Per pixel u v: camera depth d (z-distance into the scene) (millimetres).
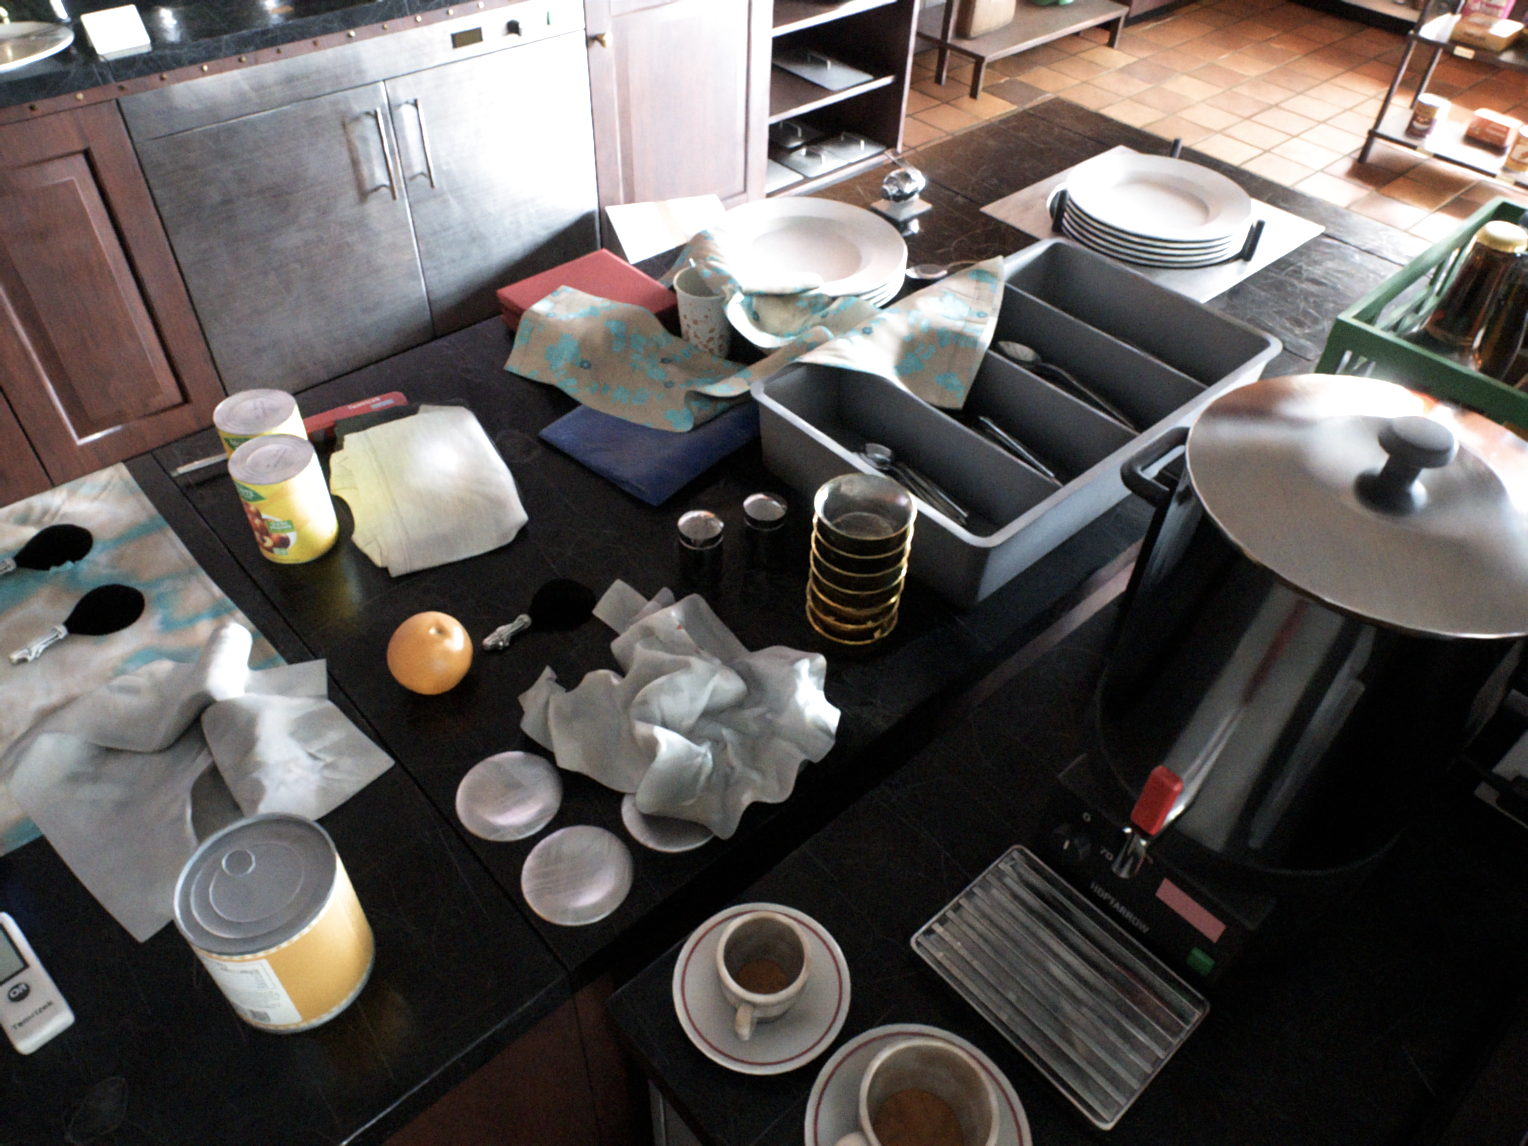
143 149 2105
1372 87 4482
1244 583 587
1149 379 1230
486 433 1227
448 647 935
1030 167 1768
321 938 713
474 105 2515
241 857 725
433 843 866
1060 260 1399
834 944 776
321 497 1061
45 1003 751
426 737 938
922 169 1749
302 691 966
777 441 1156
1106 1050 744
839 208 1537
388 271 2597
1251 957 773
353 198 2441
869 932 804
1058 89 4360
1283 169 3904
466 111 2510
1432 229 3616
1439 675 561
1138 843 666
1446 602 543
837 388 1234
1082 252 1371
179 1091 729
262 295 2421
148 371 2344
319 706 937
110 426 2360
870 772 993
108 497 1138
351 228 2476
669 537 1125
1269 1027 764
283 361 2541
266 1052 749
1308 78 4531
